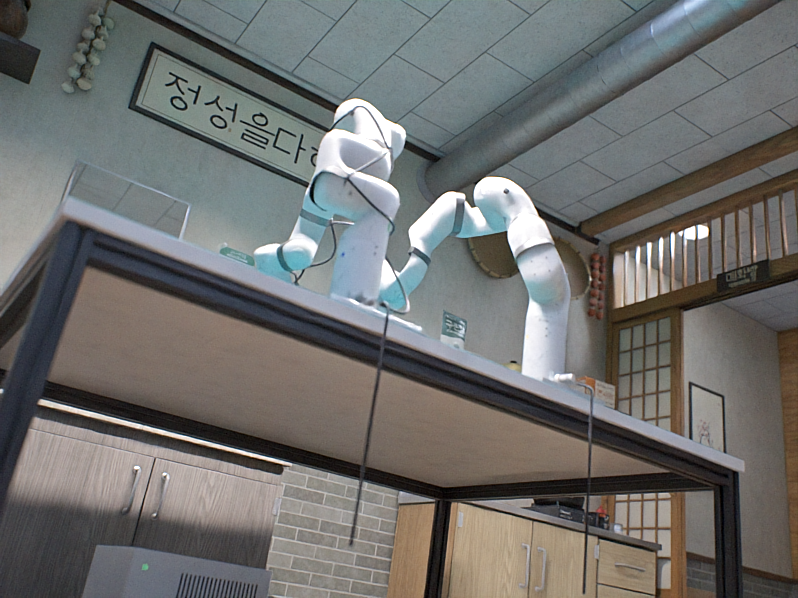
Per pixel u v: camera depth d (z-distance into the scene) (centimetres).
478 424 184.8
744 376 534.1
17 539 221.7
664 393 410.7
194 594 164.8
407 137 405.2
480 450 211.4
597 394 413.6
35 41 312.7
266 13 337.2
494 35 330.0
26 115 302.8
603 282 475.1
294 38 349.6
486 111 379.1
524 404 154.4
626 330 449.3
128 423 245.7
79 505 233.2
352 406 185.9
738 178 401.1
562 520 337.8
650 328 434.3
